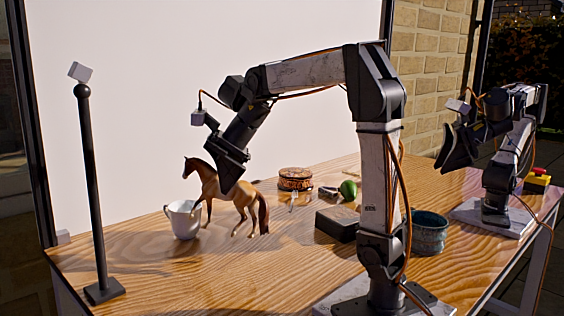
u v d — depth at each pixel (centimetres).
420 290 74.0
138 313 69.5
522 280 218.0
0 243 98.7
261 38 127.3
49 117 87.5
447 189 136.9
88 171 67.4
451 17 260.7
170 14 103.2
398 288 65.9
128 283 78.2
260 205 83.4
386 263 64.6
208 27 112.3
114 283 76.0
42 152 85.2
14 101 470.7
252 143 134.0
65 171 92.3
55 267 84.2
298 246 94.9
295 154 151.4
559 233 276.5
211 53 114.8
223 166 81.3
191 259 87.8
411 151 259.5
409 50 230.9
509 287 211.2
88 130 65.8
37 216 88.8
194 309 71.1
